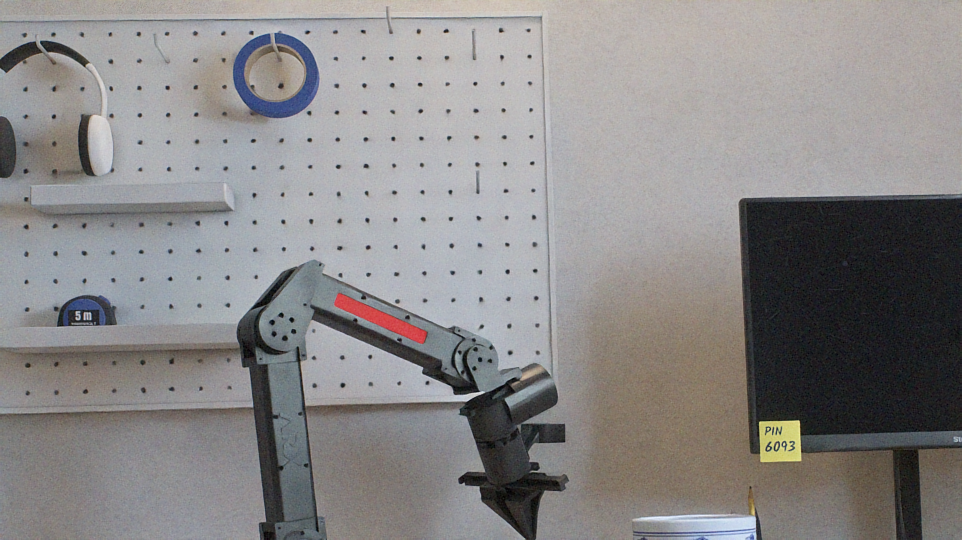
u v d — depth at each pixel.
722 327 2.093
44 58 2.025
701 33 2.117
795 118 2.119
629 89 2.105
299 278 1.708
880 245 1.862
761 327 1.840
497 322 2.046
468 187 2.054
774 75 2.121
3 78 2.019
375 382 2.029
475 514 2.053
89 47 2.030
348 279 2.035
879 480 2.096
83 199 1.943
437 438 2.056
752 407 1.829
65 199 1.941
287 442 1.704
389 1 2.089
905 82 2.133
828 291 1.851
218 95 2.038
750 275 1.846
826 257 1.856
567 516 2.062
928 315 1.856
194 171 2.029
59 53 1.996
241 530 2.030
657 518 1.491
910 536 2.021
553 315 2.049
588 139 2.096
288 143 2.041
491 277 2.049
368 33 2.058
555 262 2.082
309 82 1.994
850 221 1.863
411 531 2.046
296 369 1.716
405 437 2.053
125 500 2.022
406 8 2.090
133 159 2.025
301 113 2.044
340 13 2.054
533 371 1.878
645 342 2.084
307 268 1.714
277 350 1.691
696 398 2.085
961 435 1.842
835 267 1.855
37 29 2.026
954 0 2.146
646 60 2.109
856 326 1.848
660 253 2.094
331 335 2.029
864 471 2.095
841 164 2.120
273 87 2.044
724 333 2.093
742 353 2.093
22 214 2.010
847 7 2.134
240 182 2.033
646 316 2.087
